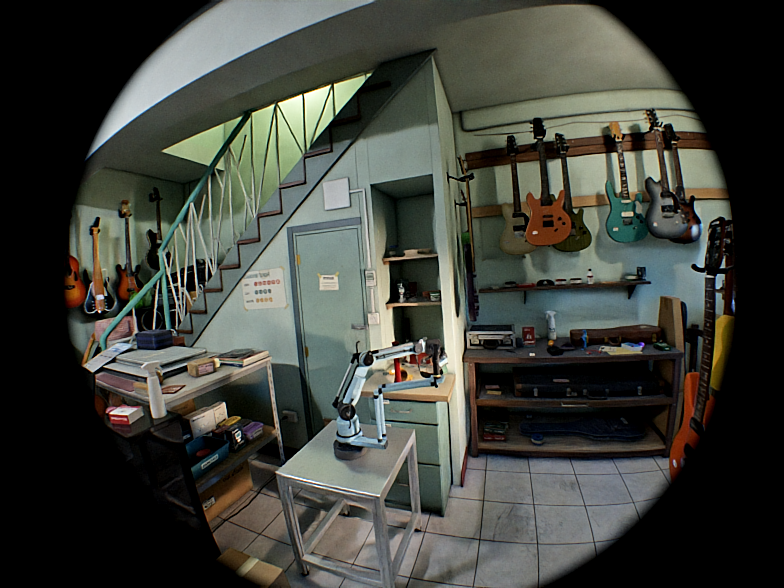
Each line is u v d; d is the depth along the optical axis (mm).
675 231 1857
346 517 1641
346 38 1078
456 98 2329
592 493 1603
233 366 1767
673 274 2128
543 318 2462
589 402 1887
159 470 997
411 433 1472
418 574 1228
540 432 2166
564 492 1663
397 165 1856
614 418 2115
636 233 2091
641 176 2159
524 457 2080
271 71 1222
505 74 2010
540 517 1500
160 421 1057
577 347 2101
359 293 1986
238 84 1275
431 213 2316
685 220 1831
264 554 1337
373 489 1078
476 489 1808
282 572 1011
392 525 1565
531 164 2417
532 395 2072
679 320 1805
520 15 1429
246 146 3300
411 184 1998
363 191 1923
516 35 1599
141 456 938
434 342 1225
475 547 1362
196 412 1797
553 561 1179
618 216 2125
